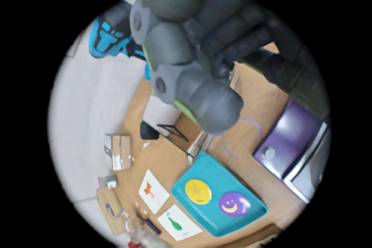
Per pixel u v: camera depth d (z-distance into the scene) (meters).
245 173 0.133
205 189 0.156
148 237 0.259
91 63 0.174
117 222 0.296
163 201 0.215
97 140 0.324
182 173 0.193
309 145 0.074
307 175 0.067
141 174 0.271
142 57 0.179
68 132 0.206
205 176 0.163
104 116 0.302
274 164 0.102
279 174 0.096
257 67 0.054
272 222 0.090
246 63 0.062
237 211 0.121
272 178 0.110
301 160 0.076
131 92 0.335
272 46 0.115
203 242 0.146
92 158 0.339
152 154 0.246
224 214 0.135
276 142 0.105
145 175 0.259
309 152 0.071
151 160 0.247
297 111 0.090
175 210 0.193
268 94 0.124
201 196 0.157
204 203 0.155
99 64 0.194
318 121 0.071
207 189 0.155
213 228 0.135
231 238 0.119
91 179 0.382
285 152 0.096
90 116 0.256
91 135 0.291
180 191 0.186
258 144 0.129
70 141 0.223
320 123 0.068
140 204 0.277
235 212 0.122
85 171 0.330
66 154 0.220
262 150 0.114
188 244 0.164
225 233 0.113
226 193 0.139
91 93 0.223
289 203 0.085
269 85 0.123
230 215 0.126
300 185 0.069
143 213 0.268
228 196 0.134
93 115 0.264
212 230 0.130
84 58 0.150
